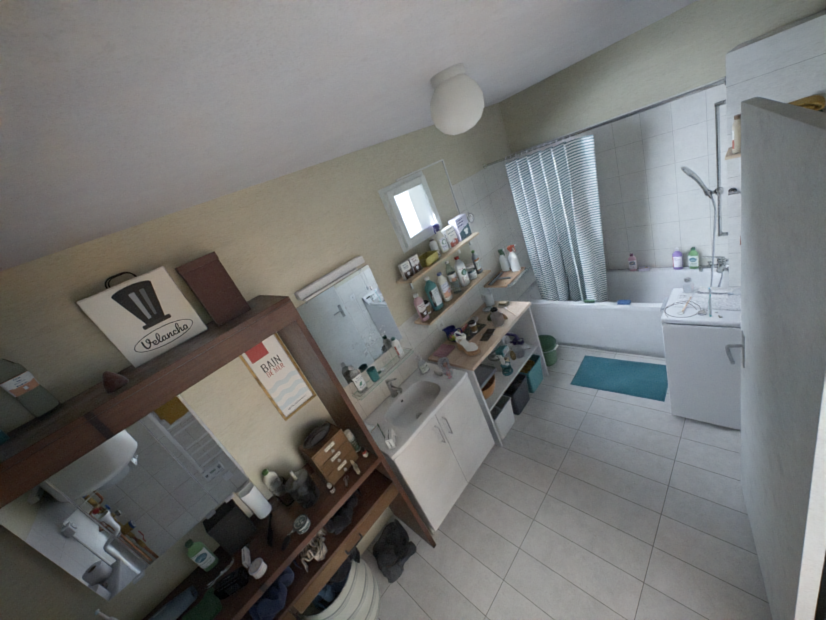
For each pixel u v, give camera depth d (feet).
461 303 9.738
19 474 3.131
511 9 2.630
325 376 5.476
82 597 4.507
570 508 6.774
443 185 9.060
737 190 6.333
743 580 4.977
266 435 6.087
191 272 4.484
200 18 1.257
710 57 7.212
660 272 9.942
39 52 1.093
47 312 4.208
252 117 2.520
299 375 6.430
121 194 3.012
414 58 2.790
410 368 8.451
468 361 7.955
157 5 1.111
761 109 2.976
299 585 5.203
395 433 6.715
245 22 1.393
